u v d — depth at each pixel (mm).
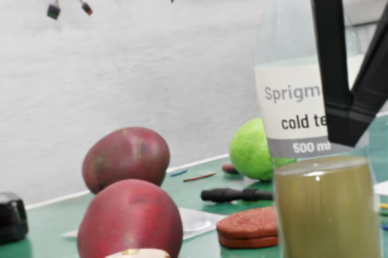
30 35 3164
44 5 3192
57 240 821
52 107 3216
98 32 3315
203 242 743
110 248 604
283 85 569
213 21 3603
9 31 3120
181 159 3528
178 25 3510
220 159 1116
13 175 3137
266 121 588
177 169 1090
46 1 3196
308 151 572
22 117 3152
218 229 725
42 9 3188
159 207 621
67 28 3244
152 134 936
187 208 875
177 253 626
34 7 3171
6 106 3118
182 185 989
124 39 3376
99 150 935
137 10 3406
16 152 3142
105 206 623
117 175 920
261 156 916
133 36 3398
